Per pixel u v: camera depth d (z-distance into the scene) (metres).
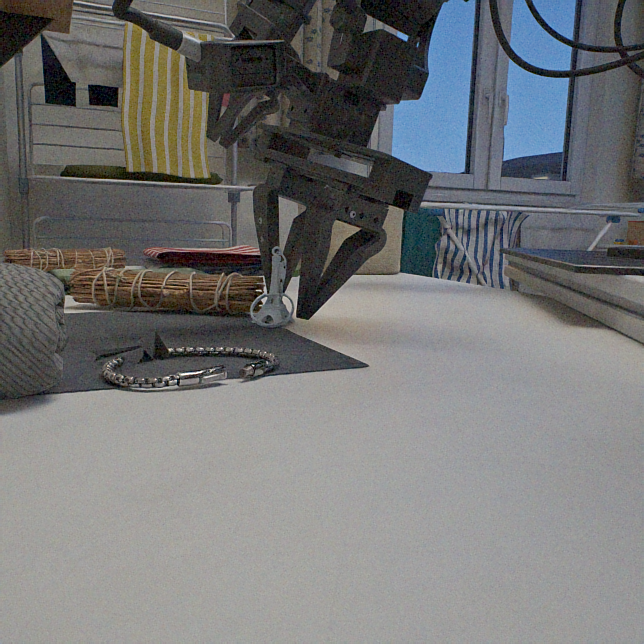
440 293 0.676
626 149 3.070
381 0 0.378
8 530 0.141
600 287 0.489
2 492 0.160
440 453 0.197
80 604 0.115
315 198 0.447
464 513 0.156
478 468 0.186
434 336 0.408
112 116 2.130
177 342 0.358
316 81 0.375
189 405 0.240
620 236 3.145
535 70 0.604
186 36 0.327
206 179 1.699
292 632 0.109
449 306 0.567
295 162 0.419
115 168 1.604
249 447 0.197
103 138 2.129
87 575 0.124
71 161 2.102
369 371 0.305
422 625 0.112
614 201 3.093
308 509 0.156
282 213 2.423
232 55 0.330
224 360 0.316
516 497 0.166
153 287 0.465
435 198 2.638
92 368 0.291
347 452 0.195
